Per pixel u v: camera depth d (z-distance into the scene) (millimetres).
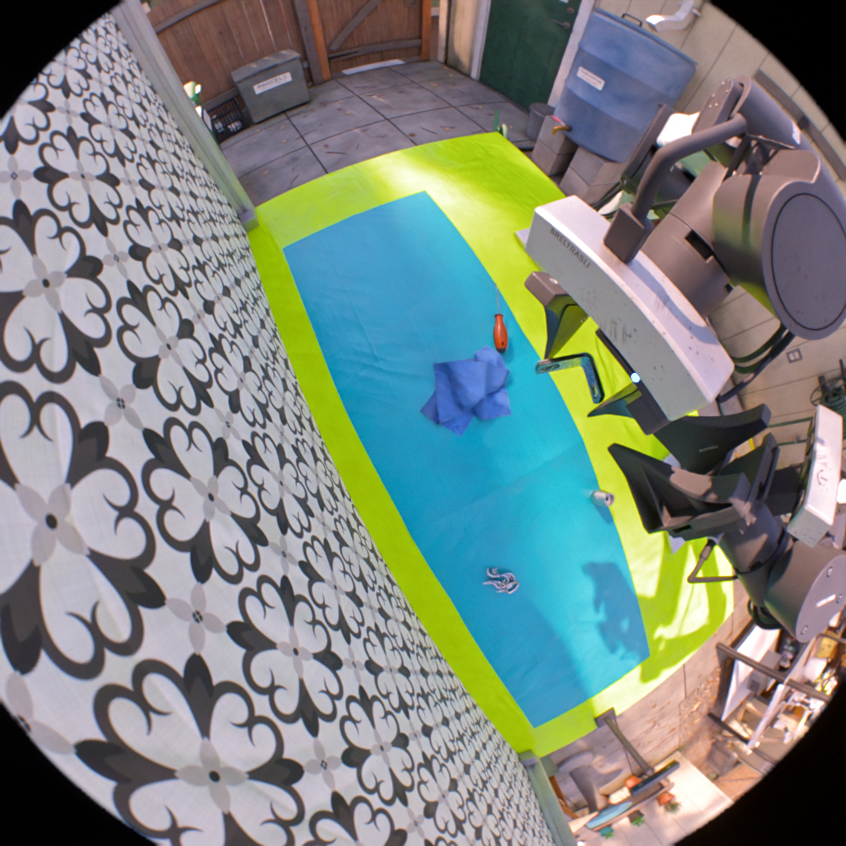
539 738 438
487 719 446
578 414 551
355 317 574
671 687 1034
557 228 88
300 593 215
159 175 211
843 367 386
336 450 541
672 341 72
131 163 148
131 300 150
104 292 121
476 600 503
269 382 399
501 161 643
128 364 136
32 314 60
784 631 885
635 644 475
